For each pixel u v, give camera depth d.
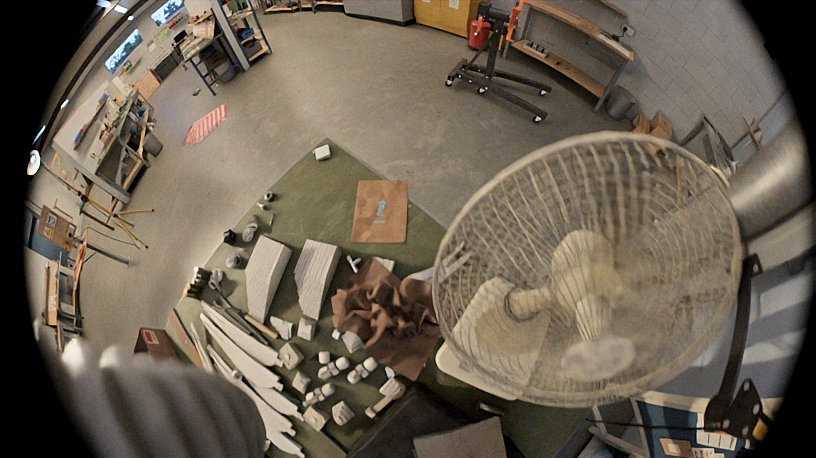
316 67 2.260
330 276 0.588
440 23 2.448
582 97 2.082
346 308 0.545
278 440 0.422
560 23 1.732
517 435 0.447
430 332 0.521
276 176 1.679
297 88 2.112
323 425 0.454
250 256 0.622
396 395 0.463
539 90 2.060
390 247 0.631
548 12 1.408
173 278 1.367
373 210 0.667
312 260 0.598
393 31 2.570
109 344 0.957
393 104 1.925
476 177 1.641
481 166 1.675
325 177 0.712
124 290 1.270
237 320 0.552
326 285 0.575
